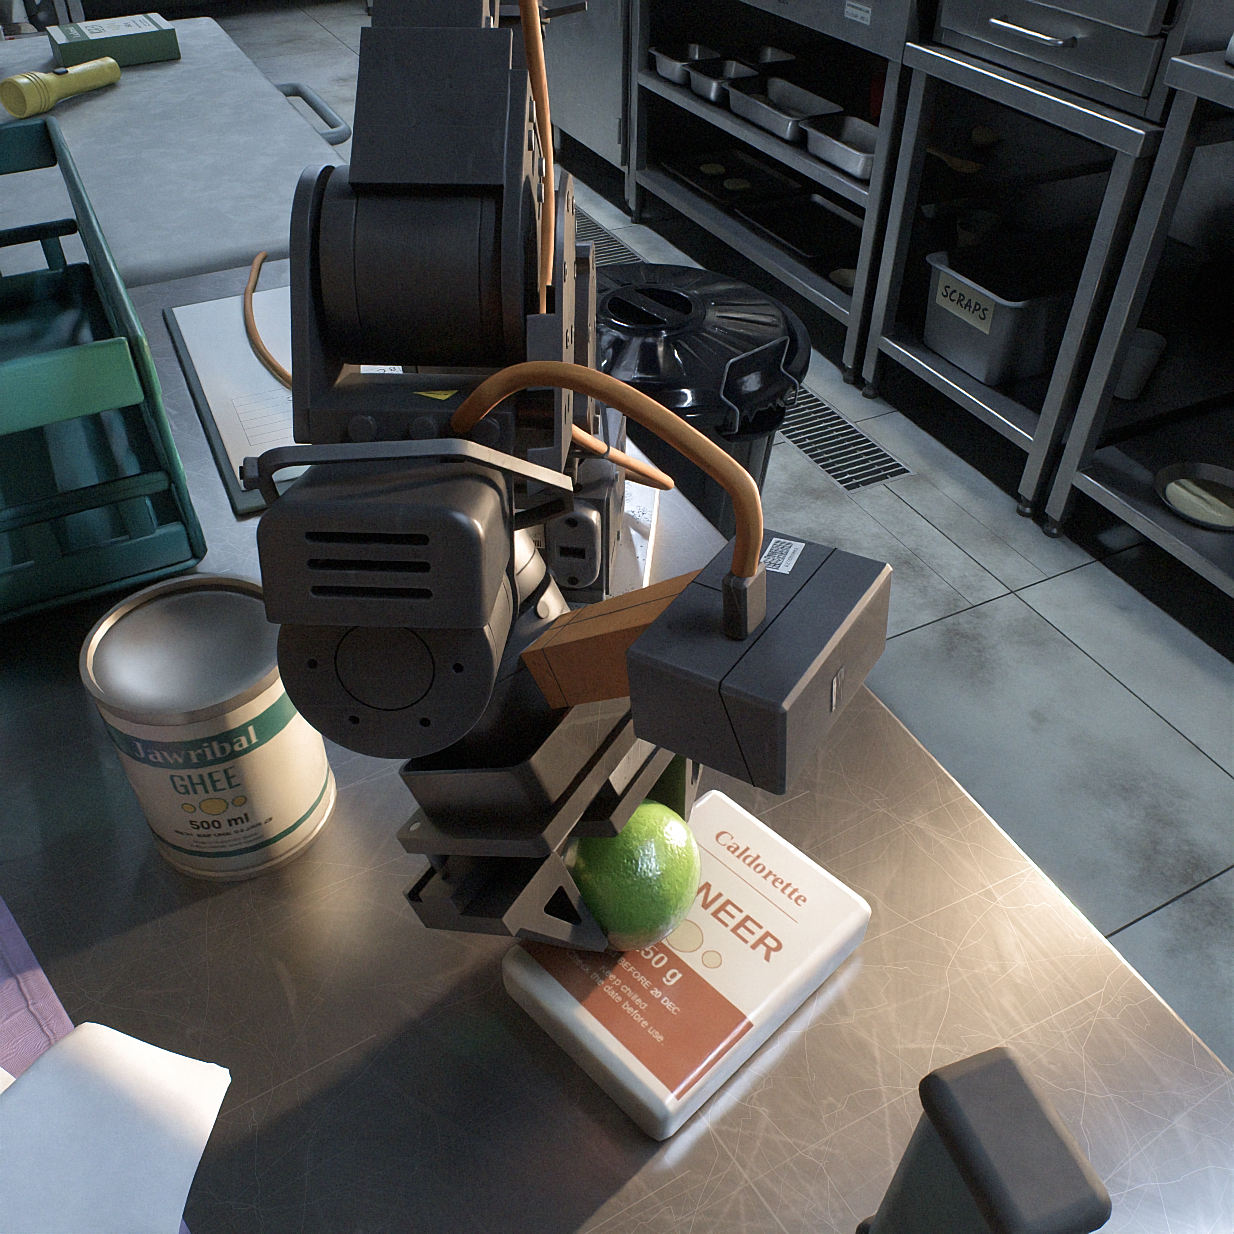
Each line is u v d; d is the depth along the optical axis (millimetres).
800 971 404
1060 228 2334
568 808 338
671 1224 360
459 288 295
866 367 2421
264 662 419
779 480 2204
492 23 317
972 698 1742
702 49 2894
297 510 258
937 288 2211
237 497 666
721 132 3228
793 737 267
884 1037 411
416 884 372
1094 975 431
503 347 309
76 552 566
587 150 3720
